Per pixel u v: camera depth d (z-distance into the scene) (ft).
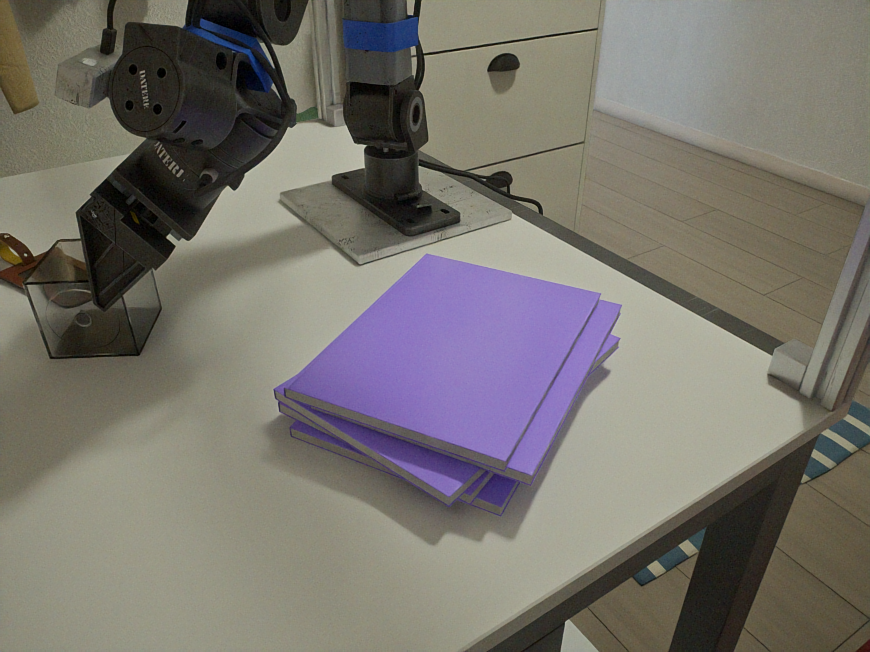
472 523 1.521
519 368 1.731
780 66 9.010
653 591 4.108
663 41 10.373
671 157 10.032
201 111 1.541
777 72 9.067
